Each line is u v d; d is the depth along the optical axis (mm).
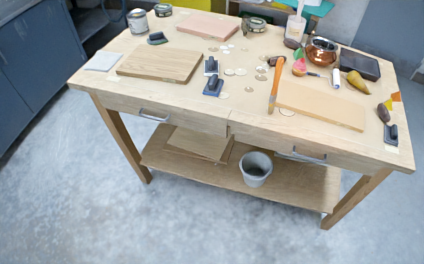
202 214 1438
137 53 827
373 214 1693
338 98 907
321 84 962
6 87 1079
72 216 1213
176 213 1402
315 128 814
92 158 1452
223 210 1483
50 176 1298
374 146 828
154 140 1379
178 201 1446
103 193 1347
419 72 2819
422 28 2350
